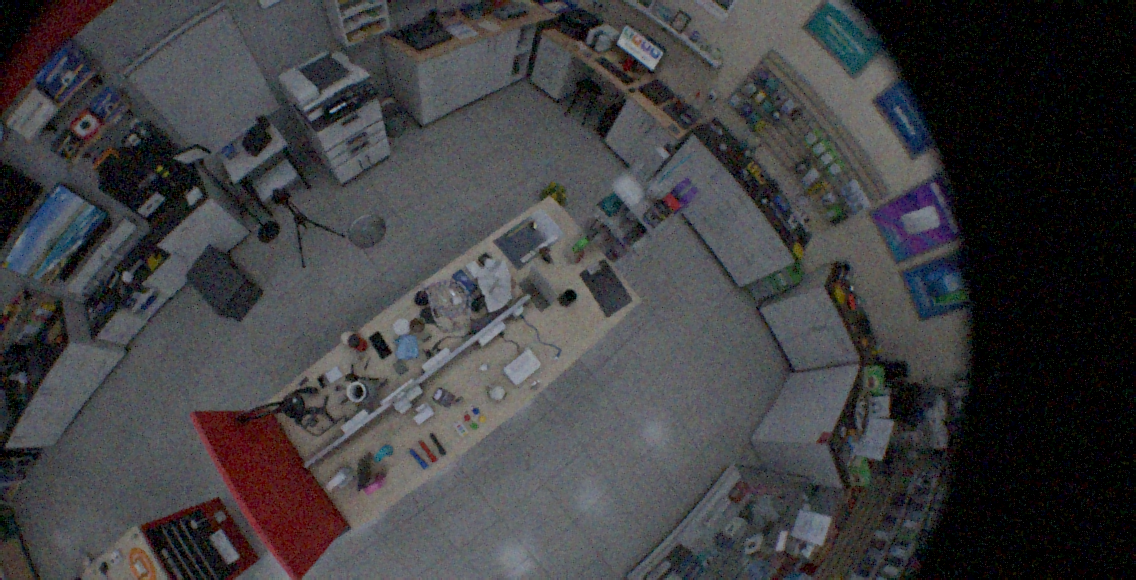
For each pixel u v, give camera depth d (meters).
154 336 2.762
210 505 2.302
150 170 1.798
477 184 3.034
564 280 1.898
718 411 2.606
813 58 1.103
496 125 3.190
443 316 1.858
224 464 1.091
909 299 1.260
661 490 2.482
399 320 1.846
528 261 1.920
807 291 2.069
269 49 1.871
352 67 2.113
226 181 2.651
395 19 2.273
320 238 2.933
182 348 2.737
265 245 2.929
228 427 1.274
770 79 1.491
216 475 2.512
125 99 1.320
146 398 2.637
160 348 2.737
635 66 2.470
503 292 1.796
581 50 2.509
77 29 0.753
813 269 2.160
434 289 1.875
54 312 1.944
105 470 2.470
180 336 2.760
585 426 2.606
